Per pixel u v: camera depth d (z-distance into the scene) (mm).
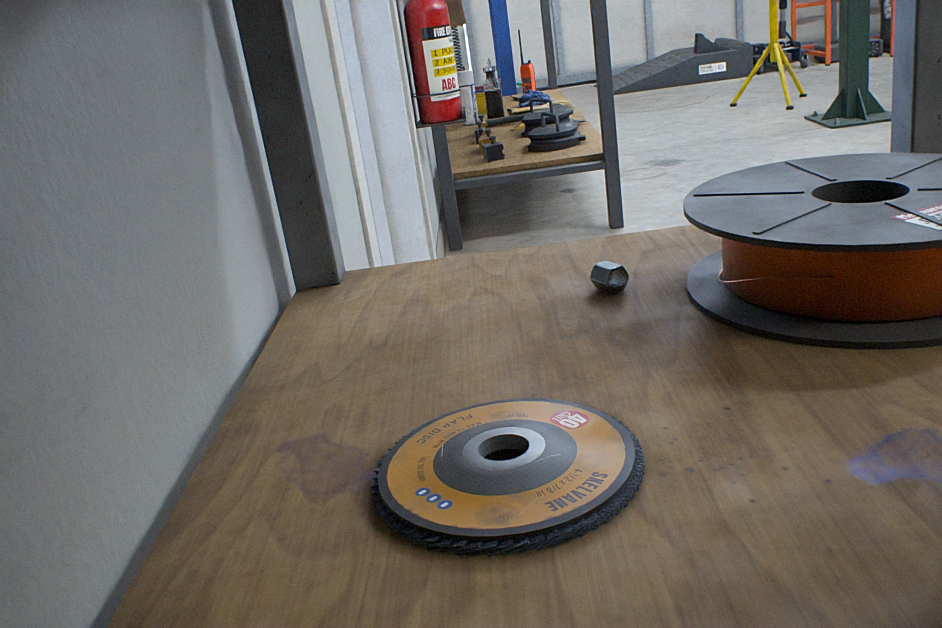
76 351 331
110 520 340
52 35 344
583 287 564
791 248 425
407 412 429
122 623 304
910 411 364
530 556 308
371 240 1092
